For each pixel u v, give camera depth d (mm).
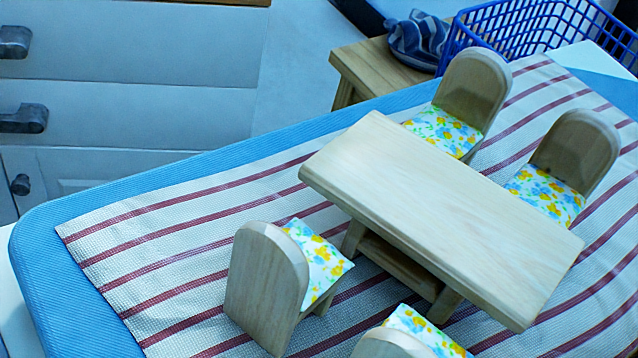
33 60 791
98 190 367
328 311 326
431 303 335
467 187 309
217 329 313
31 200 1006
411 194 303
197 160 390
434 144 355
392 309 330
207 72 819
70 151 921
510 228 294
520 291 271
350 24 2107
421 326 278
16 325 357
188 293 325
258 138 409
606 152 319
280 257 247
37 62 794
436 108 379
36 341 352
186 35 772
